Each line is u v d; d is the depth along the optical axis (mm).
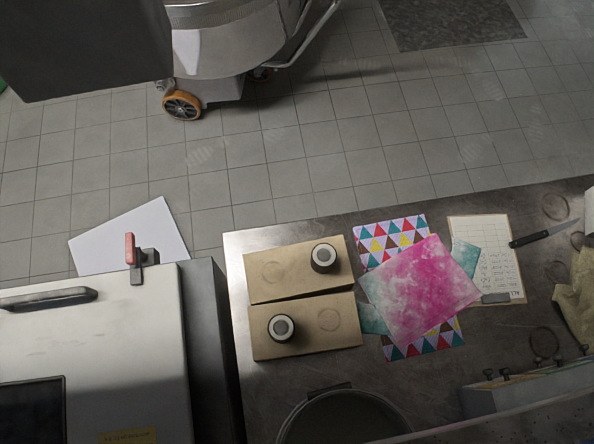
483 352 880
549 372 718
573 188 1029
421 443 322
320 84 2229
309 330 837
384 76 2253
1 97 2211
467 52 2328
